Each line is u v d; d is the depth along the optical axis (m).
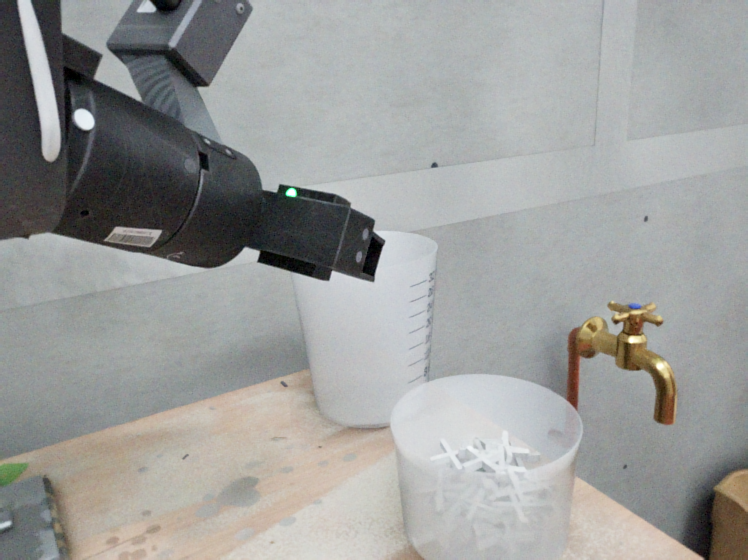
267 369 0.609
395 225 0.646
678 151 0.861
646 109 0.807
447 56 0.631
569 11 0.700
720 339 1.041
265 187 0.563
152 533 0.377
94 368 0.523
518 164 0.715
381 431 0.472
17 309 0.483
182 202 0.231
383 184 0.626
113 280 0.513
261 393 0.543
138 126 0.214
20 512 0.379
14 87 0.171
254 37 0.526
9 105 0.172
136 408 0.550
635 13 0.753
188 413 0.516
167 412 0.520
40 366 0.501
